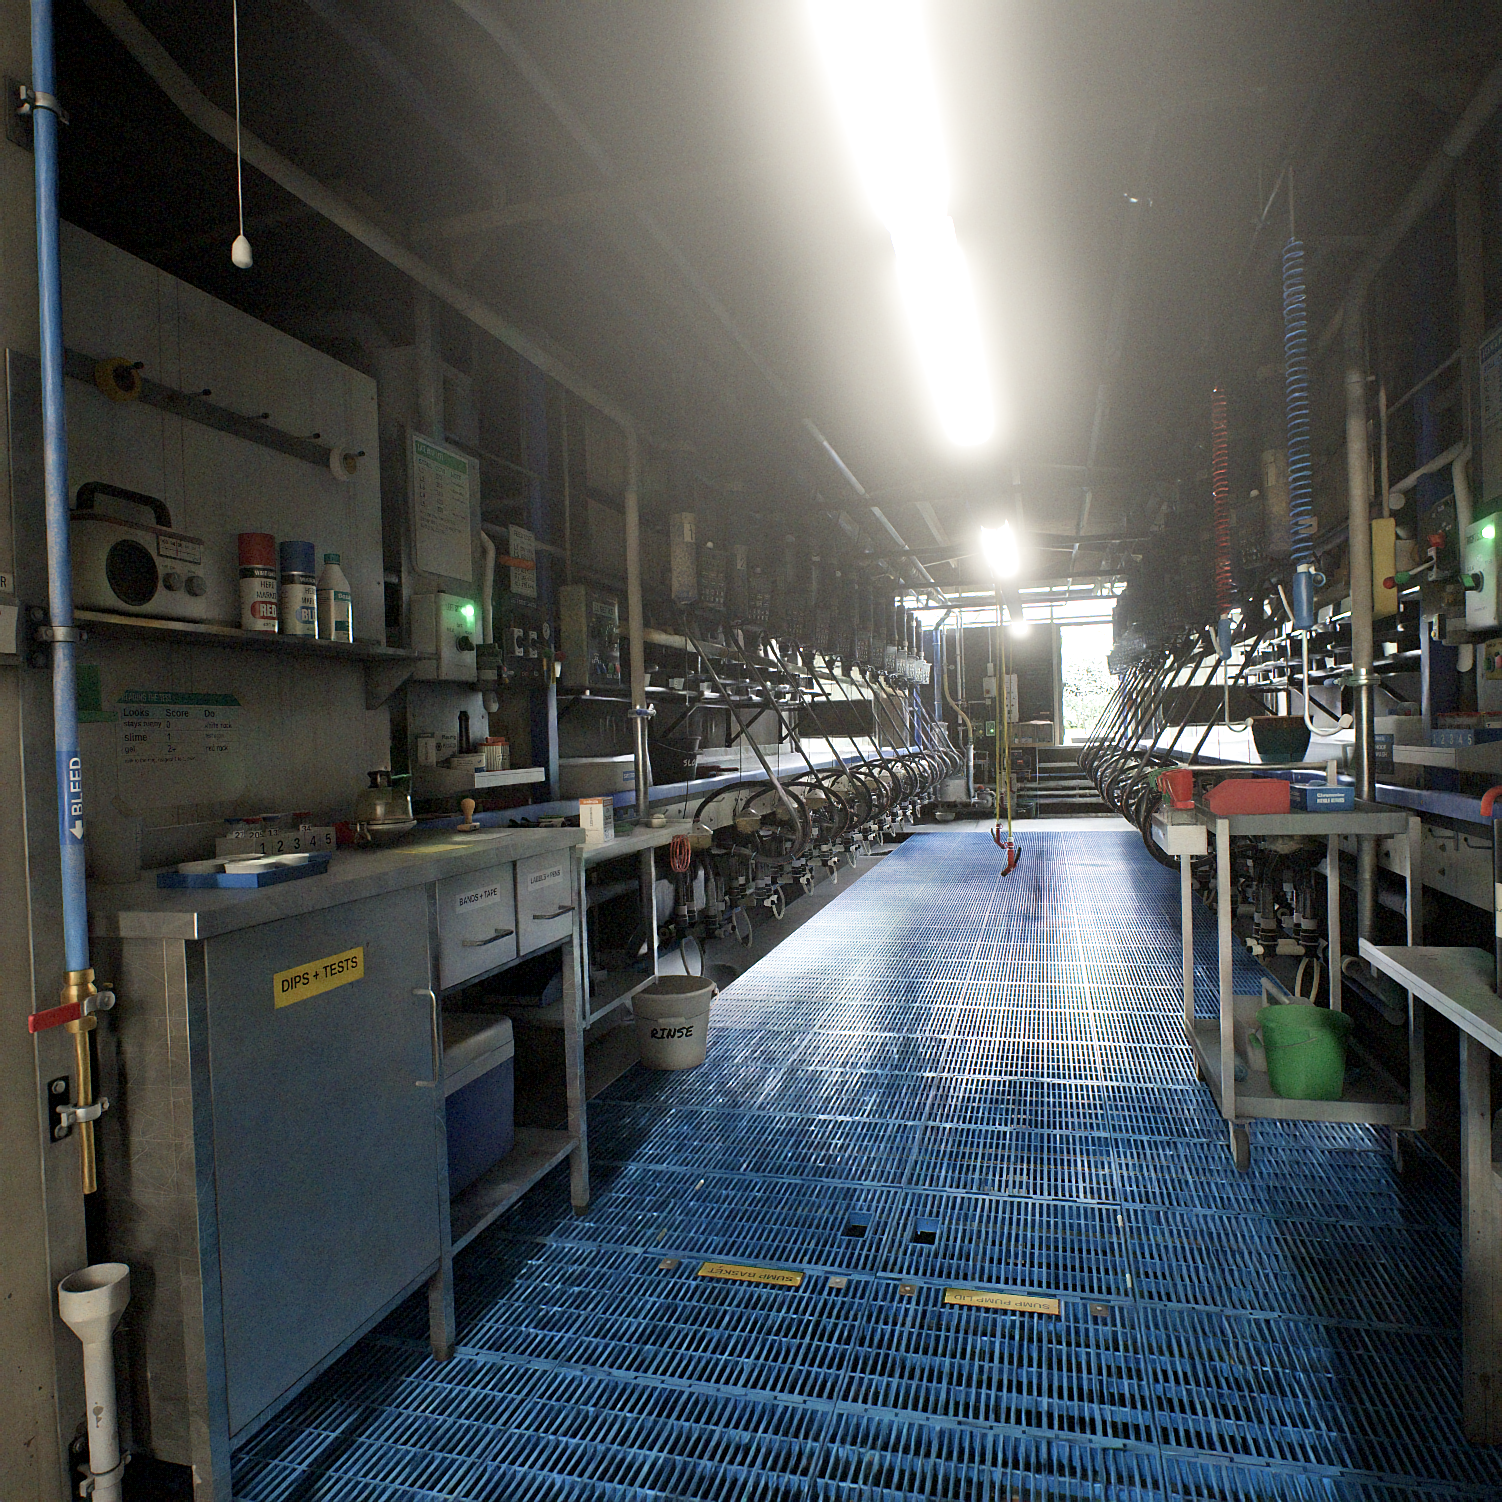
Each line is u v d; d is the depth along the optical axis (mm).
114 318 1805
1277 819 2480
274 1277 1436
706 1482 1517
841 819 9427
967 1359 1796
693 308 3848
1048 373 6734
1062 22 3344
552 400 5615
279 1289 1444
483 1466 1565
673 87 3542
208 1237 1326
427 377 2809
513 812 3083
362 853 1963
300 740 2239
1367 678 2887
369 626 2481
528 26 3177
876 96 1898
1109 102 2329
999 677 13109
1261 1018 2612
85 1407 1303
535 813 3214
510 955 2097
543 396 3578
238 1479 1551
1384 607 2980
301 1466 1573
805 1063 3466
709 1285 2077
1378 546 2980
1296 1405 1653
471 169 3520
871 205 4532
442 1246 1834
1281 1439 1563
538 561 3546
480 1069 2176
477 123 3453
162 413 1902
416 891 1791
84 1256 1311
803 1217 2353
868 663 8650
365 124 3409
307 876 1618
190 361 1969
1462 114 2063
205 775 1979
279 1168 1453
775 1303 2033
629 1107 3118
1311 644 8853
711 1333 1905
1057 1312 1929
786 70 3570
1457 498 2351
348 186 2583
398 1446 1615
